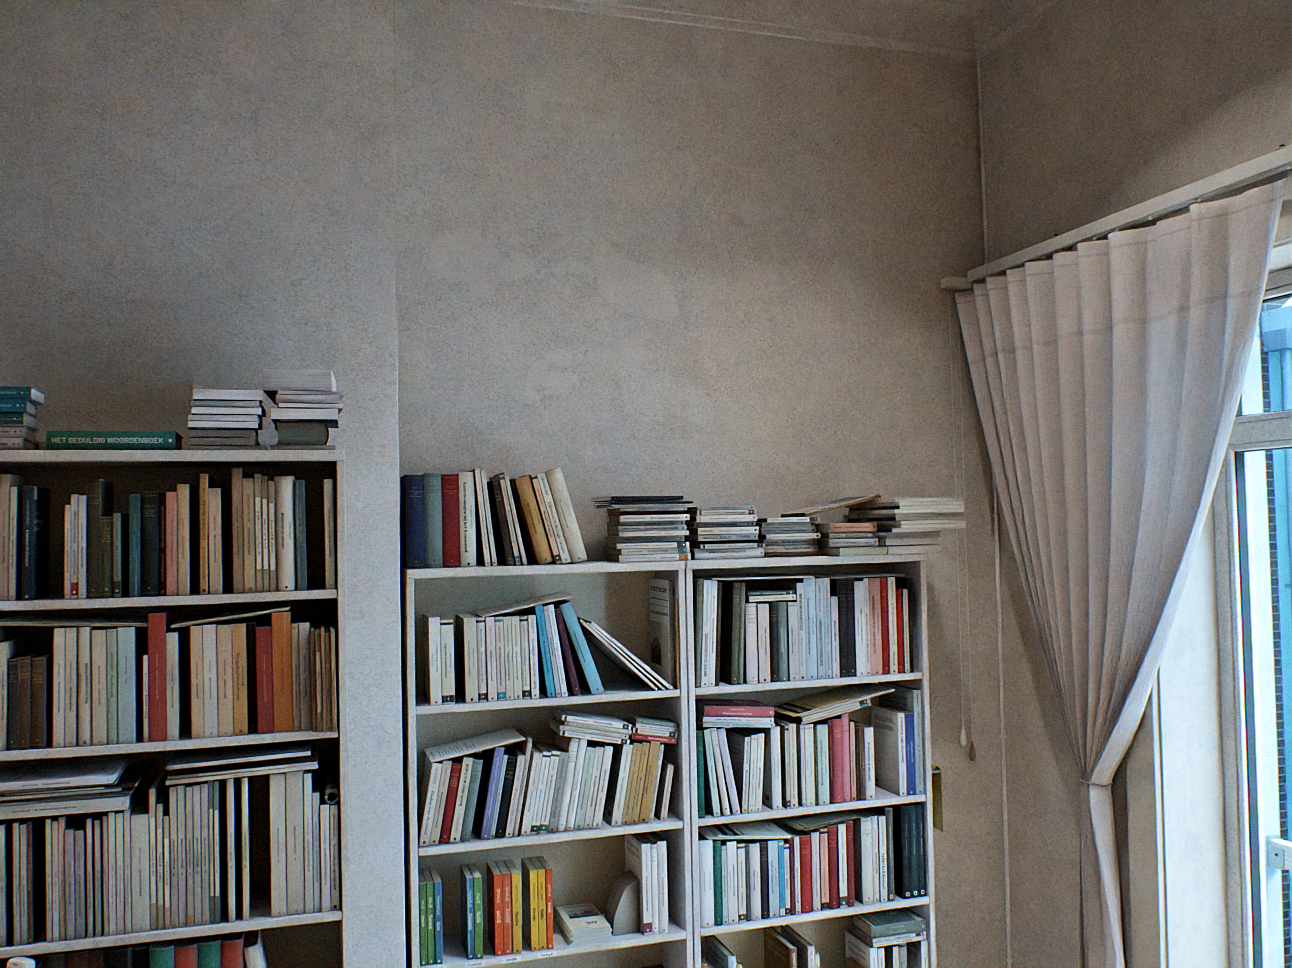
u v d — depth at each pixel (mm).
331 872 2293
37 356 2436
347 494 2625
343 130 2662
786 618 3030
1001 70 3444
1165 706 2821
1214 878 2844
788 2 3344
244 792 2248
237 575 2266
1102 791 2917
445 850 2716
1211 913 2836
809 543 3087
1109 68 2978
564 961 3000
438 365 3003
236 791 2341
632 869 2961
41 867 2205
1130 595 2747
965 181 3539
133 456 2199
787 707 3118
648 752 2903
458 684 2885
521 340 3075
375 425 2652
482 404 3034
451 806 2740
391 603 2643
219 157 2572
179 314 2530
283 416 2271
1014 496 3191
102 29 2507
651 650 3098
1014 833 3411
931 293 3481
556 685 2824
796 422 3317
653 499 2926
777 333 3313
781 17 3344
